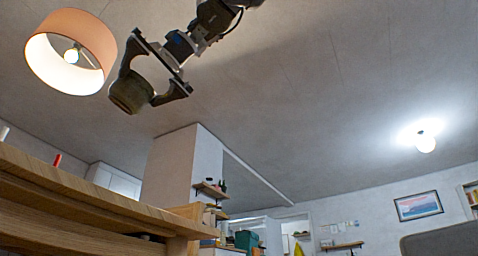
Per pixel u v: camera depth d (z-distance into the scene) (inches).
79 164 143.99
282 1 65.54
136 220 19.83
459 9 63.10
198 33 17.51
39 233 14.08
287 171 163.21
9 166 11.26
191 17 69.28
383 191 190.40
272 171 162.64
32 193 13.14
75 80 49.78
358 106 105.78
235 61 84.14
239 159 144.99
